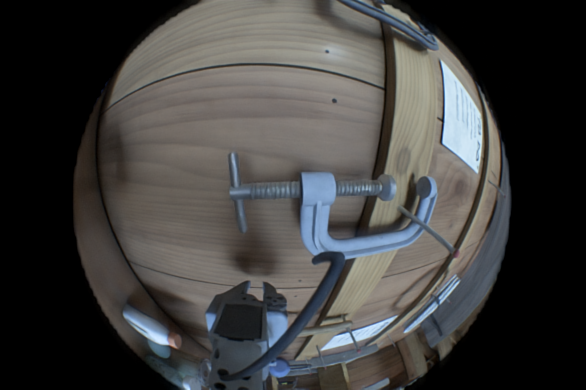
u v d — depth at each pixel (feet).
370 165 0.518
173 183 0.477
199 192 0.503
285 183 0.355
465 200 0.670
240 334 0.199
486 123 0.371
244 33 0.294
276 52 0.342
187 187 0.490
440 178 0.570
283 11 0.257
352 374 2.342
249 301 0.366
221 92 0.379
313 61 0.363
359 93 0.411
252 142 0.456
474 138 0.473
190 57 0.302
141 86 0.295
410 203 0.522
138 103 0.323
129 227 0.529
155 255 0.610
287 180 0.517
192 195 0.504
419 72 0.307
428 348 2.230
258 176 0.502
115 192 0.445
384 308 1.087
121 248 0.581
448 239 0.804
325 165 0.506
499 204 0.708
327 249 0.431
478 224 0.877
